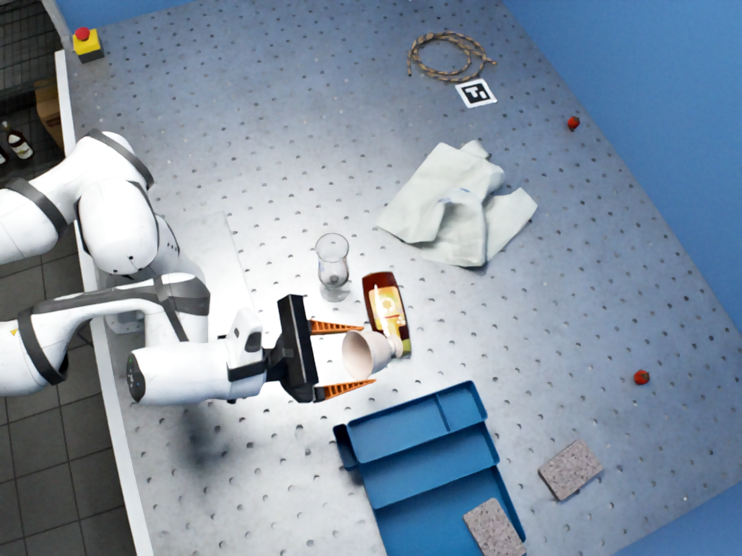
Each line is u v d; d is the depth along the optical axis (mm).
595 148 1339
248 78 1414
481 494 966
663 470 992
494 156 1317
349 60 1452
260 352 745
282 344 717
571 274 1177
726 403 1053
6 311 1933
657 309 1145
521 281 1167
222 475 973
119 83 1401
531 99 1407
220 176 1270
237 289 1127
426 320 1121
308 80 1414
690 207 1156
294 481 973
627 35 1162
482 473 982
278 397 1042
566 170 1305
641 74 1164
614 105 1285
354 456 941
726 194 1049
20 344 700
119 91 1387
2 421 1751
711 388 1067
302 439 1008
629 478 986
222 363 726
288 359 695
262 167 1284
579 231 1227
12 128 2120
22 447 1716
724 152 1020
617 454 1006
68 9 1415
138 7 1500
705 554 679
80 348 1880
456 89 1414
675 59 1058
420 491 927
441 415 952
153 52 1455
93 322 1101
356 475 981
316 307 1128
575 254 1200
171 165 1281
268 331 1105
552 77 1447
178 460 982
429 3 1571
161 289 756
